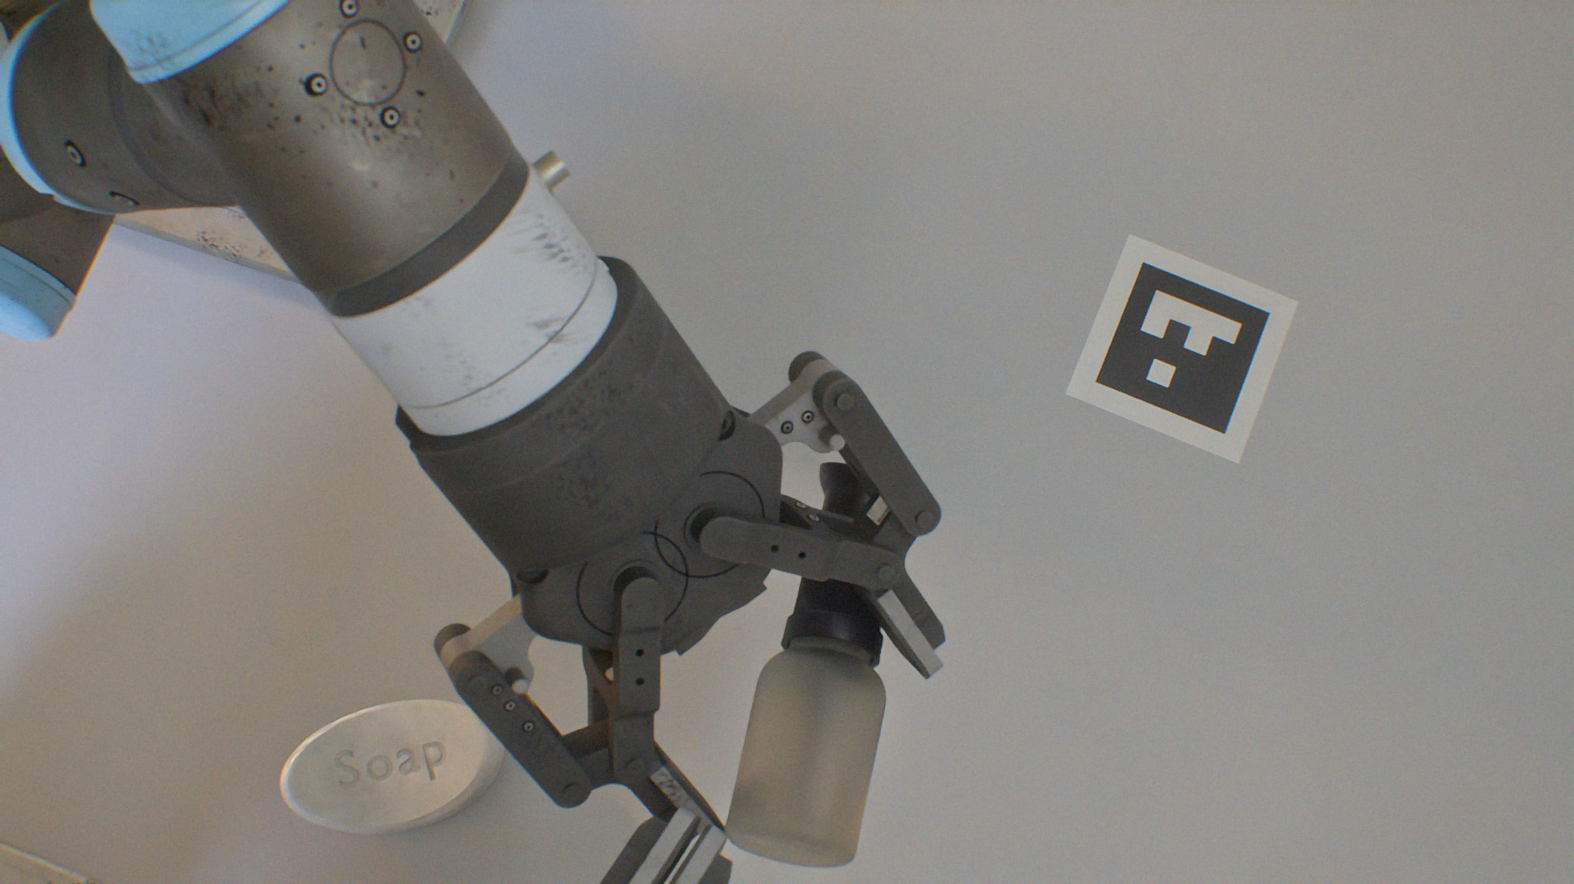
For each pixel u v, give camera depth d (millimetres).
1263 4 922
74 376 883
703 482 530
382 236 450
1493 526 857
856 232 895
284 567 859
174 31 418
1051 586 854
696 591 542
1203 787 831
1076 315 884
